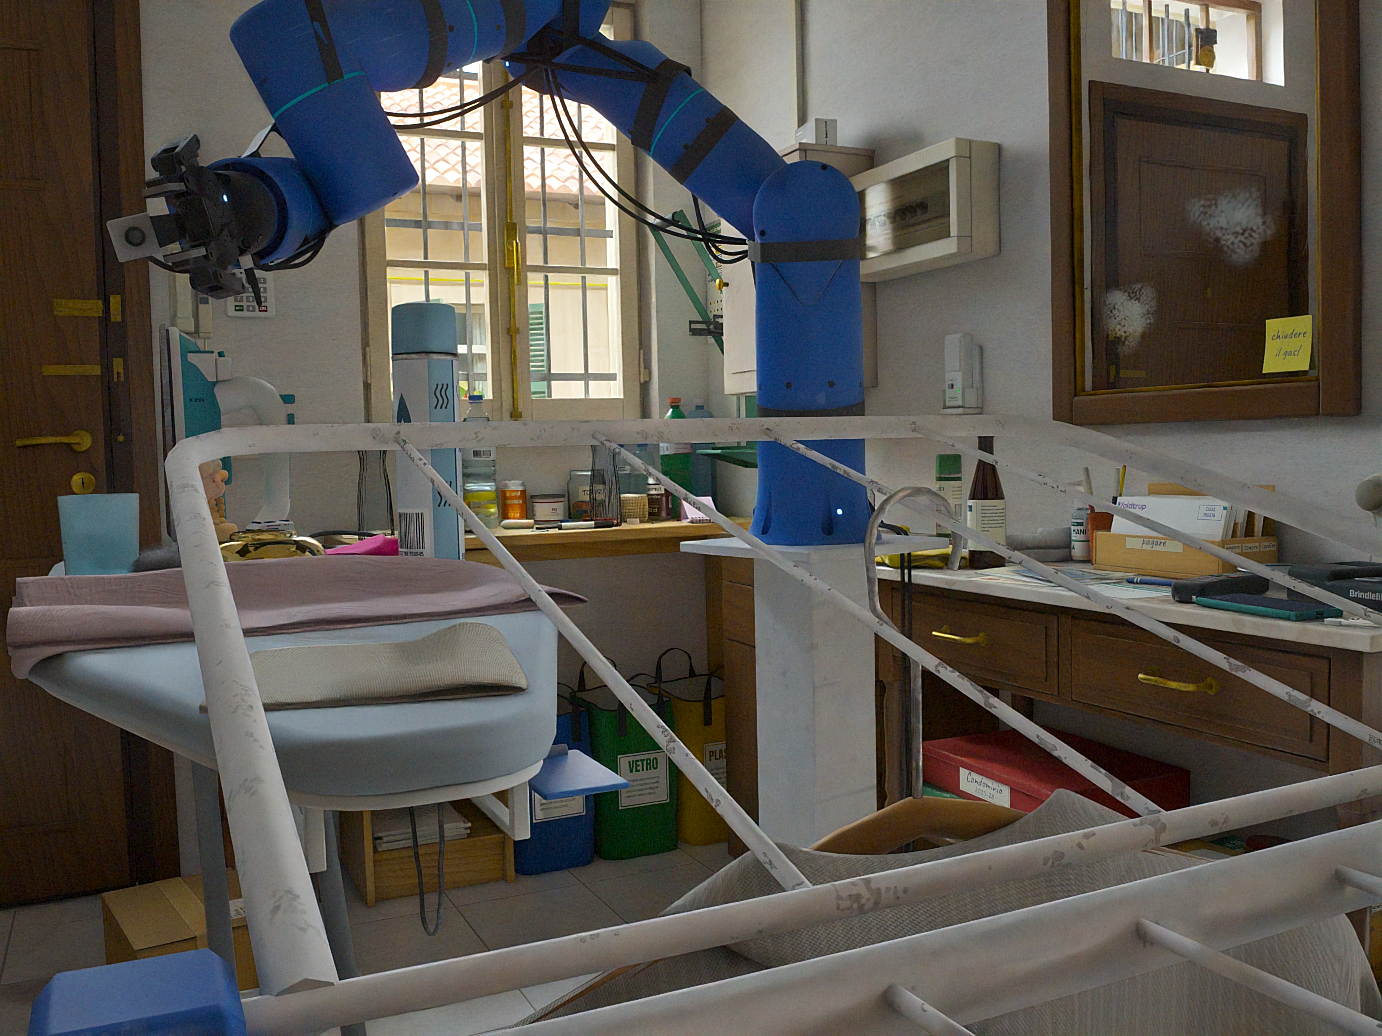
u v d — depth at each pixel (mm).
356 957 2425
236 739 211
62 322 2690
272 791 196
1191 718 1481
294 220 1101
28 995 2264
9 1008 2209
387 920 2618
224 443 409
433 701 548
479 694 555
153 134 2763
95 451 2731
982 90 2283
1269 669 1371
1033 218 2176
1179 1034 455
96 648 716
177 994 143
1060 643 1689
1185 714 1489
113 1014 138
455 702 544
